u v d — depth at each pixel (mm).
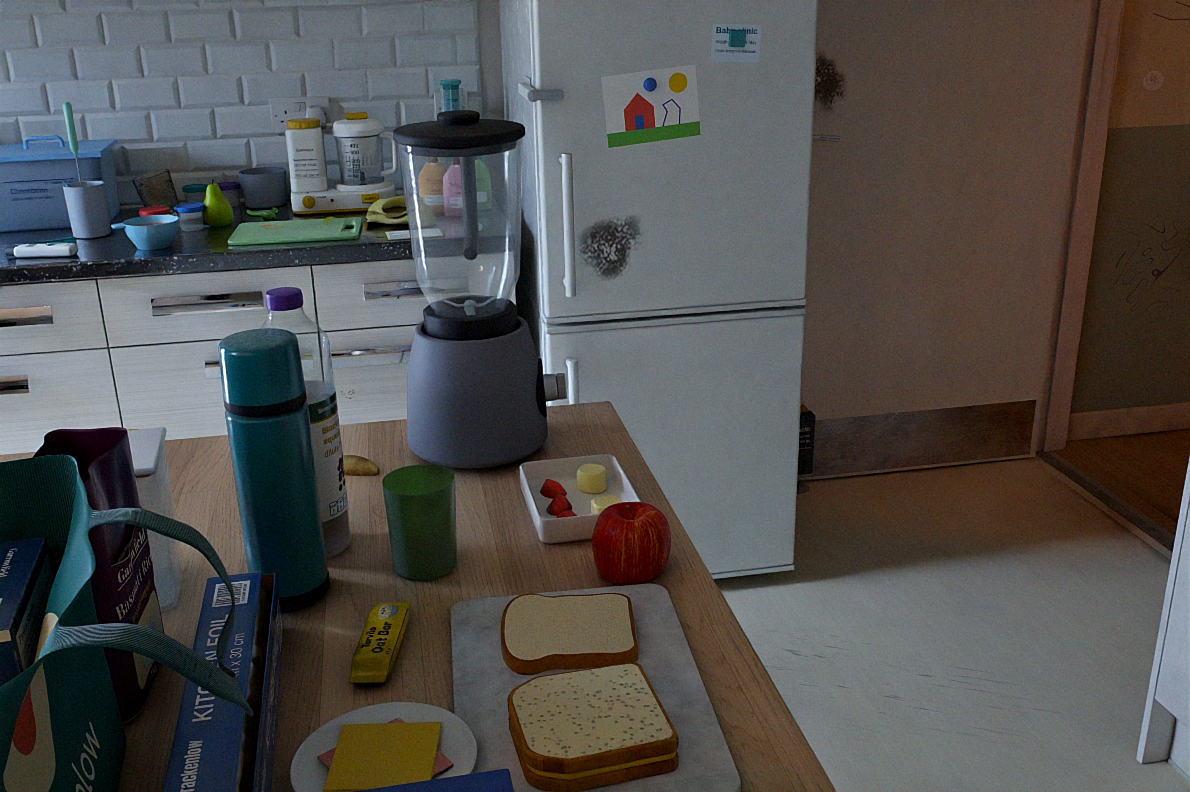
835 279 3227
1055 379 3521
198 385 2531
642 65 2372
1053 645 2605
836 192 3139
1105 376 3648
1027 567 2938
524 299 2877
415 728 870
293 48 2863
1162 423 3735
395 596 1086
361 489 1310
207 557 748
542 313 2584
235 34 2831
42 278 2374
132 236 2445
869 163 3128
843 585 2875
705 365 2632
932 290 3295
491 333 1317
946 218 3226
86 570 688
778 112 2460
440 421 1325
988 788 2164
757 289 2591
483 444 1327
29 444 2507
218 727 807
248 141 2922
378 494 1297
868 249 3214
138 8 2769
